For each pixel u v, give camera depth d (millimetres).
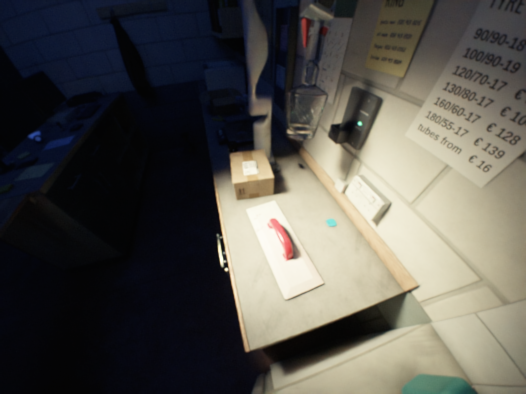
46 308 1325
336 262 612
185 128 2717
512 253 289
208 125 1357
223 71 1606
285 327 492
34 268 1557
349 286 557
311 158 924
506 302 309
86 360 1110
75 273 1525
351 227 704
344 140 625
